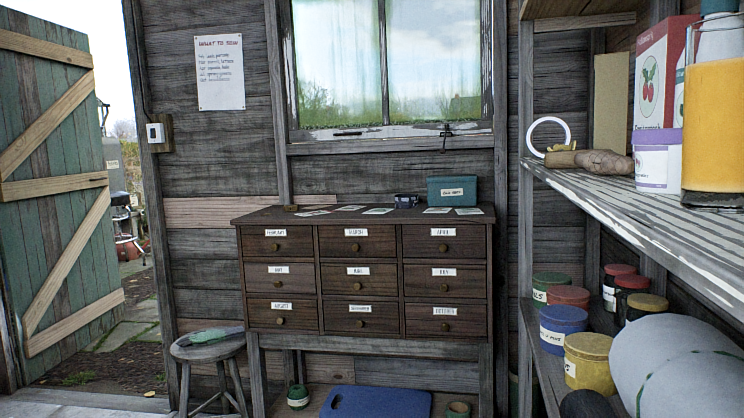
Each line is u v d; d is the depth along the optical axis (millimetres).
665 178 450
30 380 2474
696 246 257
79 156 2933
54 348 2655
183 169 2026
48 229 2646
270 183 1955
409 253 1473
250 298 1620
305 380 2043
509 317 1831
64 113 2782
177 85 1974
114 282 3242
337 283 1540
